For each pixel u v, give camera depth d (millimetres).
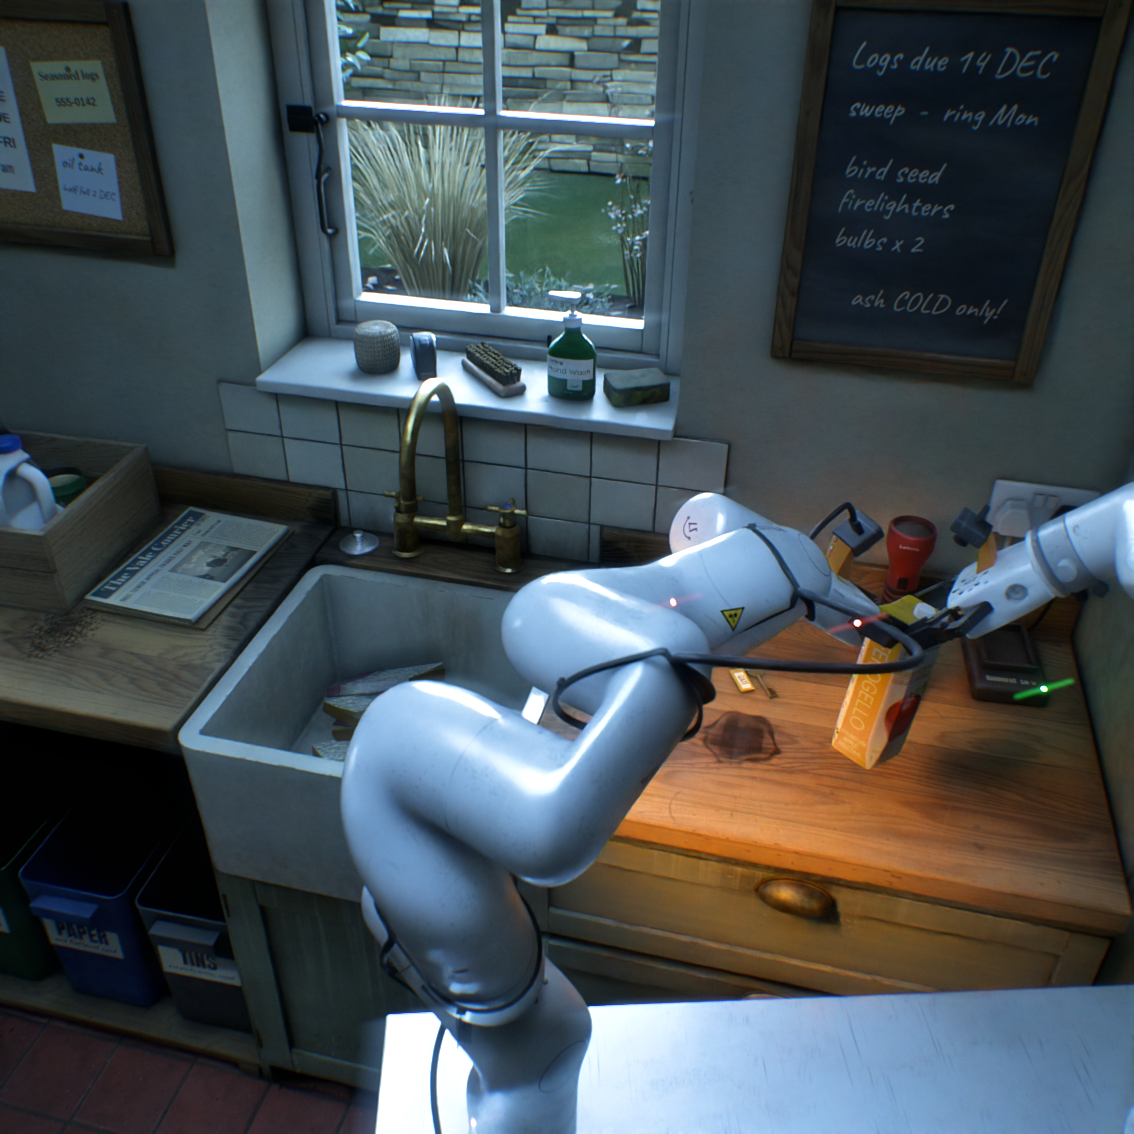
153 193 1670
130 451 1865
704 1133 1070
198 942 1847
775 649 1653
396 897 683
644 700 656
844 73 1363
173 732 1498
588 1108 1090
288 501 1925
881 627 759
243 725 1627
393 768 673
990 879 1289
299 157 1782
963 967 1403
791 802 1389
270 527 1895
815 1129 1075
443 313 1887
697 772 1432
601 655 683
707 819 1363
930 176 1401
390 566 1832
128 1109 1971
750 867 1393
